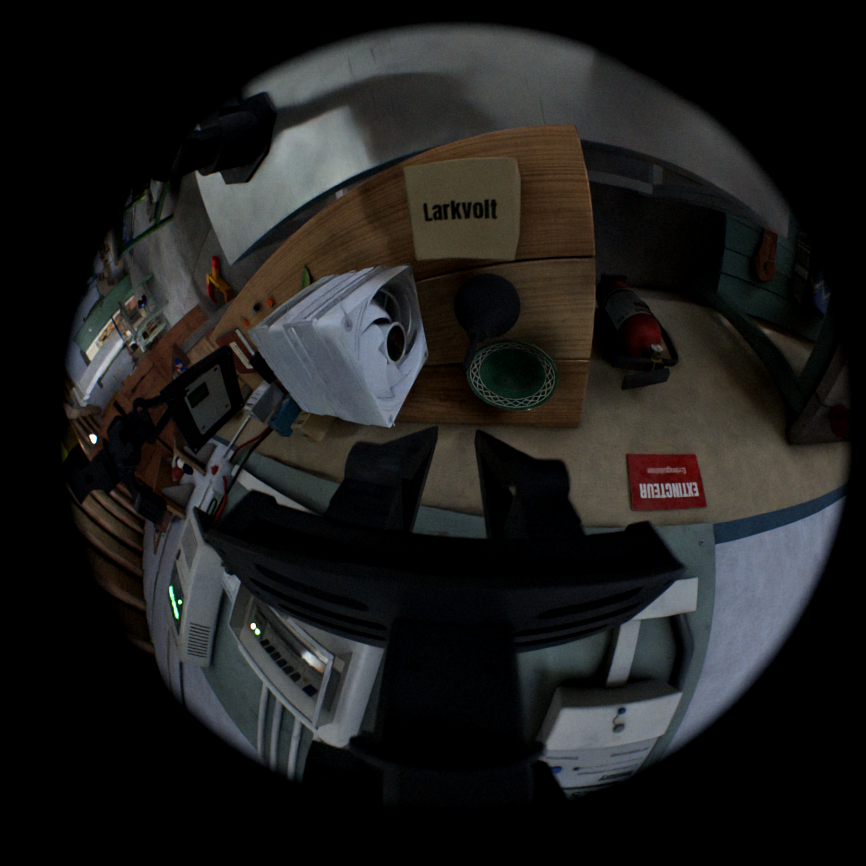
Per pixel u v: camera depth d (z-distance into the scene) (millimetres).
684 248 438
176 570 232
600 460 332
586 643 163
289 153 130
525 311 244
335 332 133
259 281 268
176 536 530
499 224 96
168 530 579
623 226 506
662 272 565
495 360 309
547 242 174
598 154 323
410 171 77
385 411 207
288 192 193
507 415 404
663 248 490
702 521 200
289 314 156
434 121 117
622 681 98
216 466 560
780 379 170
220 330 403
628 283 672
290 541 51
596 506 291
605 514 278
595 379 441
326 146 136
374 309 170
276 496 424
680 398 338
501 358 303
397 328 204
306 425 441
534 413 381
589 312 218
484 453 121
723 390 299
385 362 197
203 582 240
